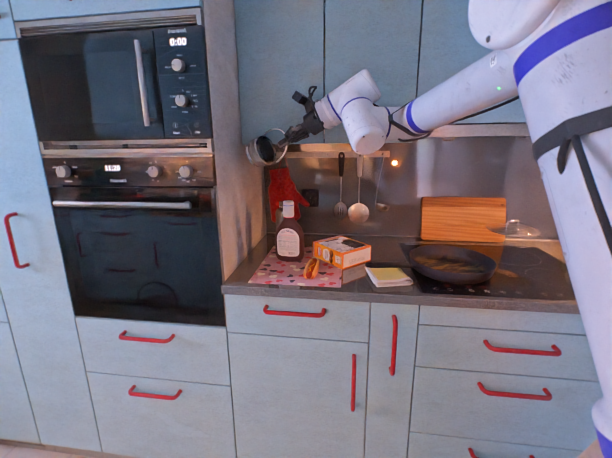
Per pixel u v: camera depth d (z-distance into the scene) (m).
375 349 1.052
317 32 1.103
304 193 1.563
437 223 1.471
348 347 1.065
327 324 1.056
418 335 1.018
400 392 1.078
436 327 1.003
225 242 1.092
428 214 1.475
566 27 0.325
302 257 1.243
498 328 0.974
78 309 1.198
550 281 1.050
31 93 1.015
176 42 0.909
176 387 1.213
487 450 1.083
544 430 1.034
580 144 0.305
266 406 1.173
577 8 0.320
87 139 1.025
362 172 1.508
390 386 1.078
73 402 1.311
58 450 1.468
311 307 1.049
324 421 1.152
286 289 1.025
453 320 0.989
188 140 0.975
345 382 1.099
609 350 0.304
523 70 0.371
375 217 1.550
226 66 1.069
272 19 1.113
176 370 1.194
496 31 0.382
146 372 1.217
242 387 1.168
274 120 1.195
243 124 1.215
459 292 0.985
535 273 1.113
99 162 1.034
